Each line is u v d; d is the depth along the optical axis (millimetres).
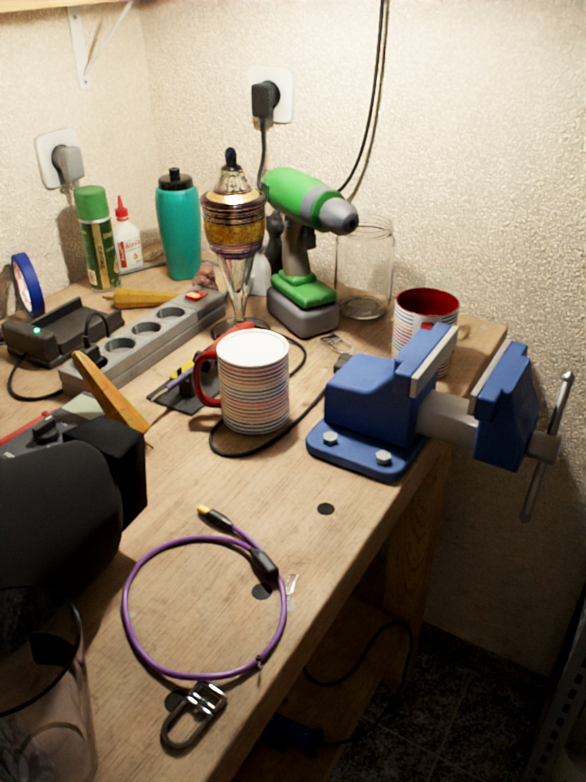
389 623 1280
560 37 802
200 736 476
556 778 1162
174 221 1045
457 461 1215
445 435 705
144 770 456
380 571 1487
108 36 962
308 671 1206
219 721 485
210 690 500
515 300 1002
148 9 1079
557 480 1123
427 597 1448
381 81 942
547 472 1126
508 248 968
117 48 1071
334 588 587
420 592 1250
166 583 591
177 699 499
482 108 890
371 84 951
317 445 730
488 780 1276
